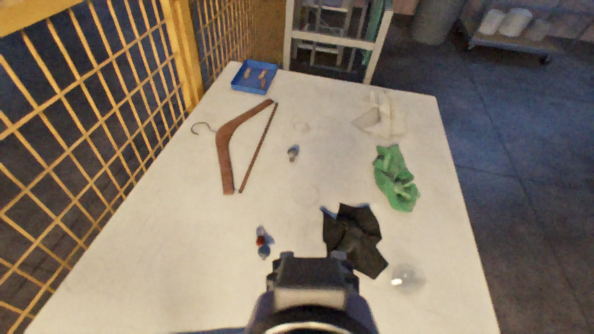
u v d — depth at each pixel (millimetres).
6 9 391
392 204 691
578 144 2202
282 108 969
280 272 133
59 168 1694
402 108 978
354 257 593
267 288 198
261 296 151
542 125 2346
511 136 2214
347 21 2504
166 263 577
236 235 630
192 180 728
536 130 2292
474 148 2084
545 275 1436
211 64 2665
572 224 1668
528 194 1807
